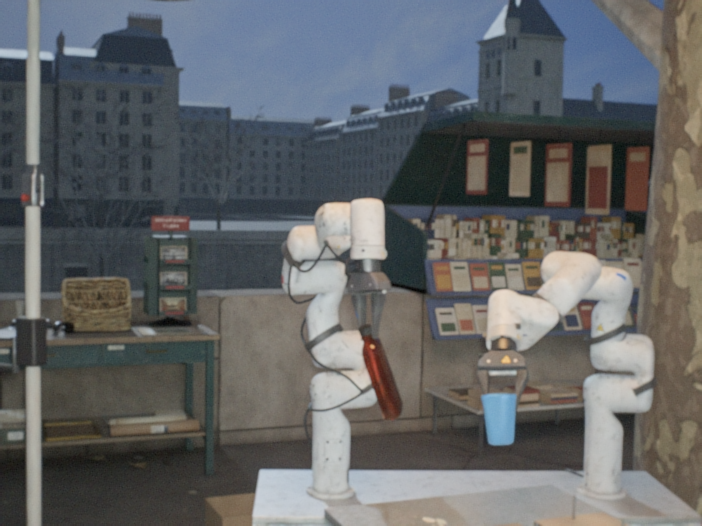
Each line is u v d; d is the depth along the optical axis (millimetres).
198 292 5875
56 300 5373
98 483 4946
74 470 5167
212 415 5121
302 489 2557
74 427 5132
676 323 3239
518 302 2183
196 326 5366
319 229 2264
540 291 2329
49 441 4866
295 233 2458
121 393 5534
